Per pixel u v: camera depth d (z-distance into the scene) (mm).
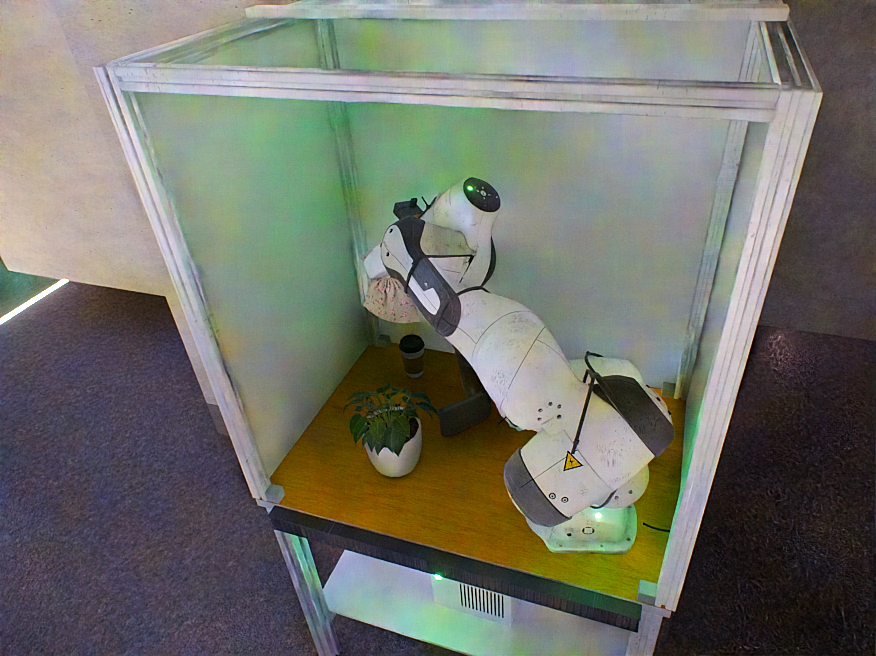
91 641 1882
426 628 1614
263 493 1327
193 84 802
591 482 711
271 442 1379
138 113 876
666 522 1247
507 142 1331
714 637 1797
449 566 1195
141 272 2969
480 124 1328
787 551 2009
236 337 1205
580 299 1496
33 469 2473
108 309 3422
